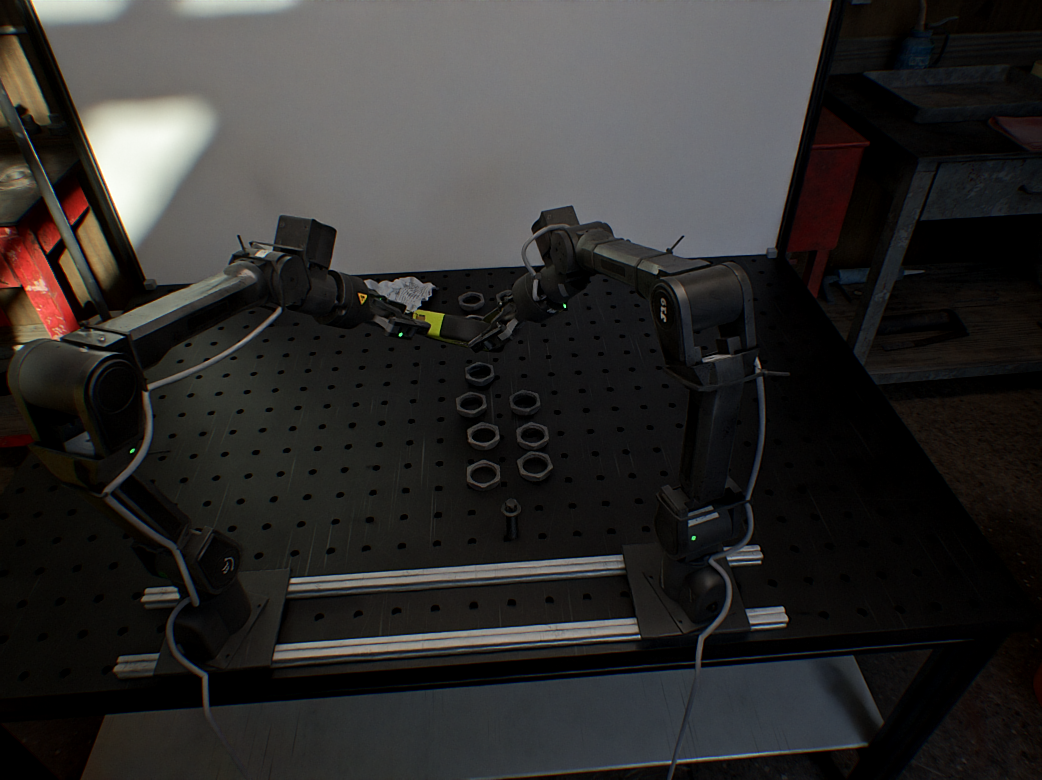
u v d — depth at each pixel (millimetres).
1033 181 1743
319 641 888
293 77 1307
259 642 859
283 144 1384
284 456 1142
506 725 1283
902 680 1577
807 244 1823
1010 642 1644
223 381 1294
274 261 808
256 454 1160
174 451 1154
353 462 1129
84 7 1209
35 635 899
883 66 2096
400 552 992
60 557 993
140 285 1534
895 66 2041
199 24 1240
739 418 1196
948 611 907
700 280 681
